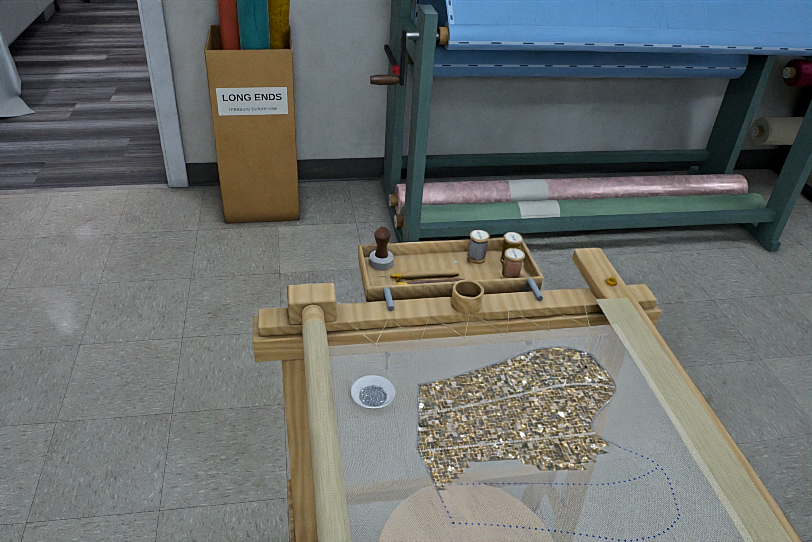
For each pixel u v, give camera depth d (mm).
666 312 2243
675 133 3007
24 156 2877
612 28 1978
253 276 2273
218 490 1585
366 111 2688
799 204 2932
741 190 2740
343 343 987
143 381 1854
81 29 4340
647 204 2556
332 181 2841
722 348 2109
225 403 1808
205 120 2593
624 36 1981
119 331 2012
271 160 2400
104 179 2750
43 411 1743
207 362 1930
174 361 1924
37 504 1518
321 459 726
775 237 2578
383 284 1089
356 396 810
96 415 1745
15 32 3703
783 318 2253
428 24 1836
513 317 1026
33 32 4252
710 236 2660
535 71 2462
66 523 1485
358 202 2711
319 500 688
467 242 1168
